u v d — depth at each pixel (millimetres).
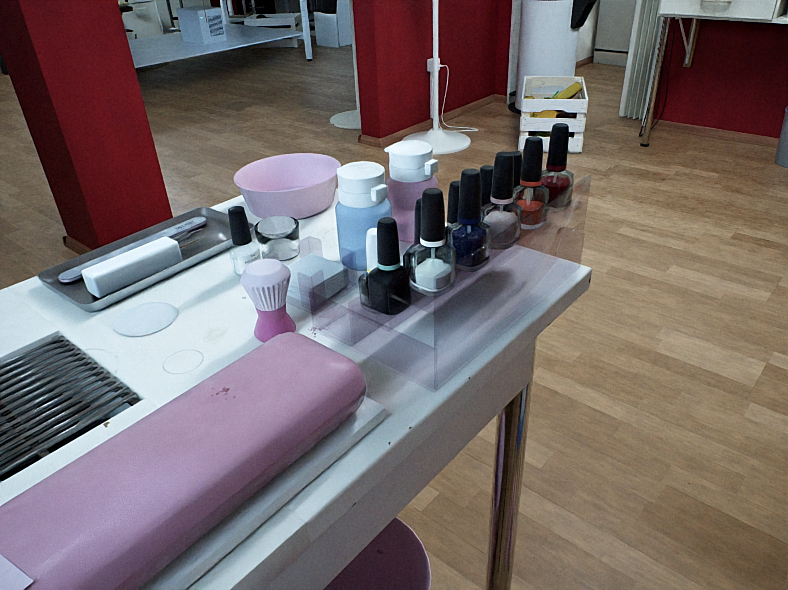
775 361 1664
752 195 2602
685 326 1817
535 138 504
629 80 3479
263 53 5803
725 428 1460
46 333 555
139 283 602
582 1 3344
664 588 1125
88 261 659
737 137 3179
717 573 1146
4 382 502
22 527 306
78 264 652
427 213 419
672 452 1403
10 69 2058
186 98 4420
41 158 2231
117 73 2069
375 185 587
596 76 4521
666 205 2548
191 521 326
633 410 1524
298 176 819
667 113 3368
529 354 605
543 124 3072
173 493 324
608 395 1574
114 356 521
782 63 2928
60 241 2473
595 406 1541
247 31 5476
